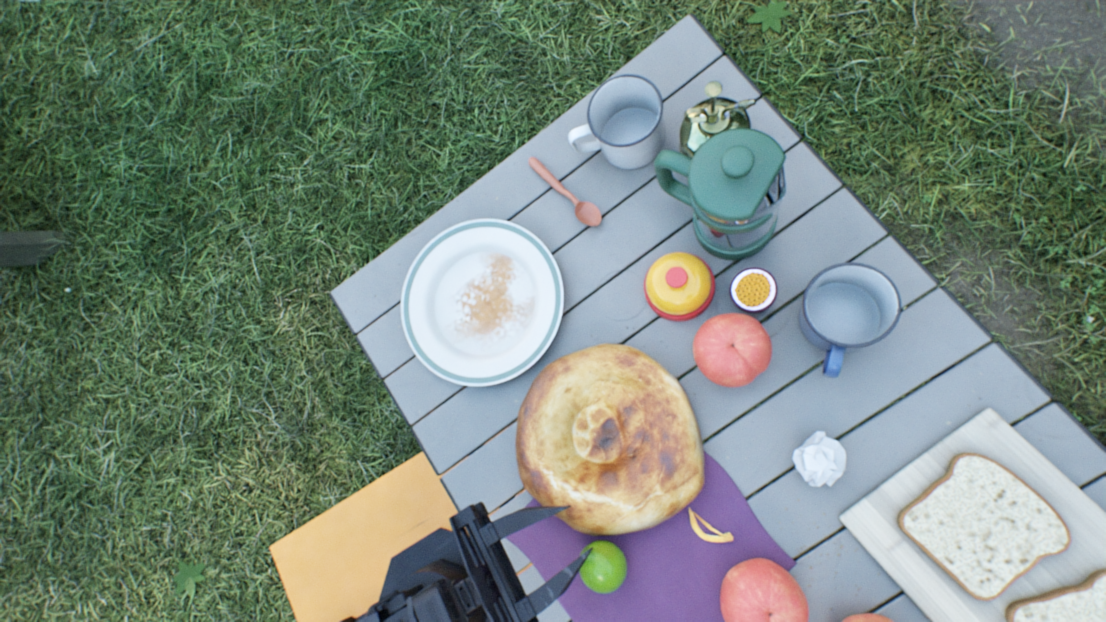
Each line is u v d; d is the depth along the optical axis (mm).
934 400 792
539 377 859
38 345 1960
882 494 778
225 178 1920
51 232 1986
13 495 1893
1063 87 1466
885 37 1557
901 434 793
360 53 1891
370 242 1781
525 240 919
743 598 733
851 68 1578
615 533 815
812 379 823
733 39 1653
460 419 916
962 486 751
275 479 1735
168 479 1802
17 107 2092
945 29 1539
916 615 763
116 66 2060
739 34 1652
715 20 1647
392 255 981
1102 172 1424
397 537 1099
